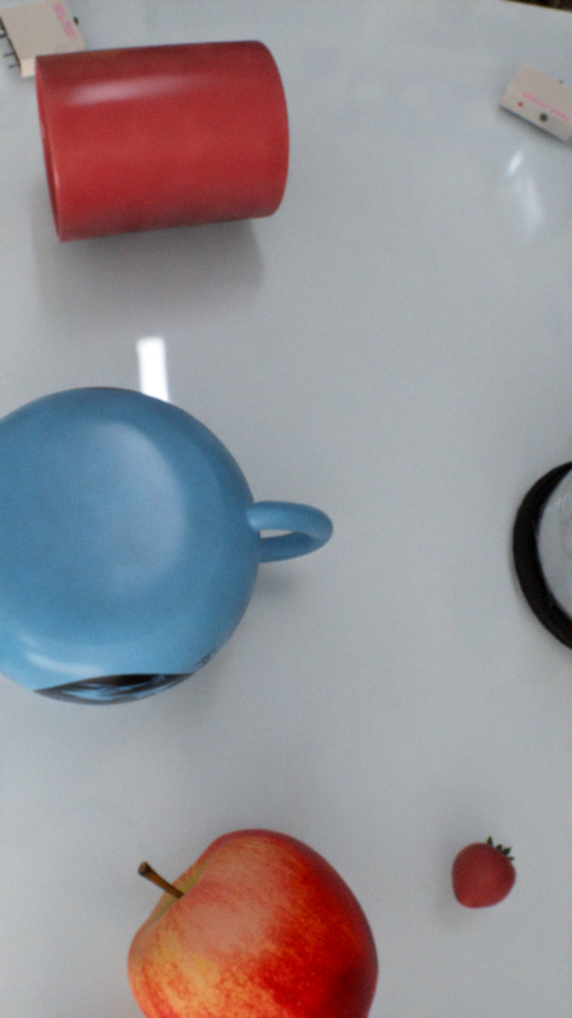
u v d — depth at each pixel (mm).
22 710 277
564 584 304
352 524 329
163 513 242
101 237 357
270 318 358
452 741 303
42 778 270
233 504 251
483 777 300
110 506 239
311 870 217
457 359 370
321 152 403
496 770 302
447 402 360
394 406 353
